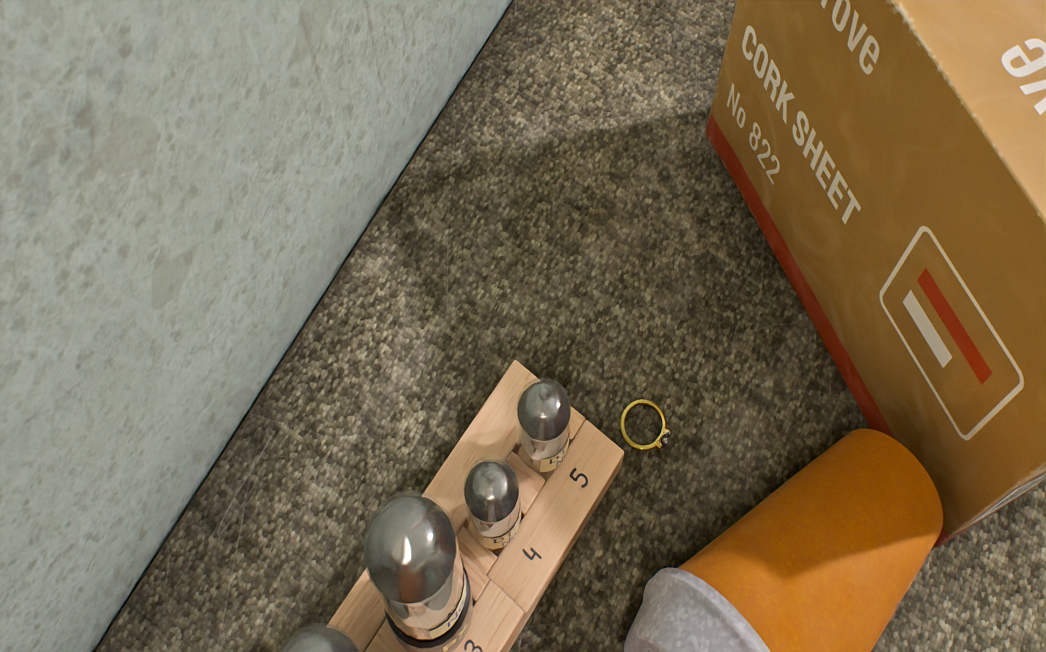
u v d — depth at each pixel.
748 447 0.405
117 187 0.284
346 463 0.405
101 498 0.343
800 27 0.358
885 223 0.346
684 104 0.474
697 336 0.426
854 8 0.323
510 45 0.489
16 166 0.246
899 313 0.357
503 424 0.393
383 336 0.428
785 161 0.401
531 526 0.377
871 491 0.341
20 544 0.311
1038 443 0.305
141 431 0.350
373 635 0.355
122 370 0.324
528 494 0.382
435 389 0.418
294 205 0.384
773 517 0.338
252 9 0.308
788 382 0.416
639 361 0.421
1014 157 0.280
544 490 0.382
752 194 0.441
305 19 0.338
